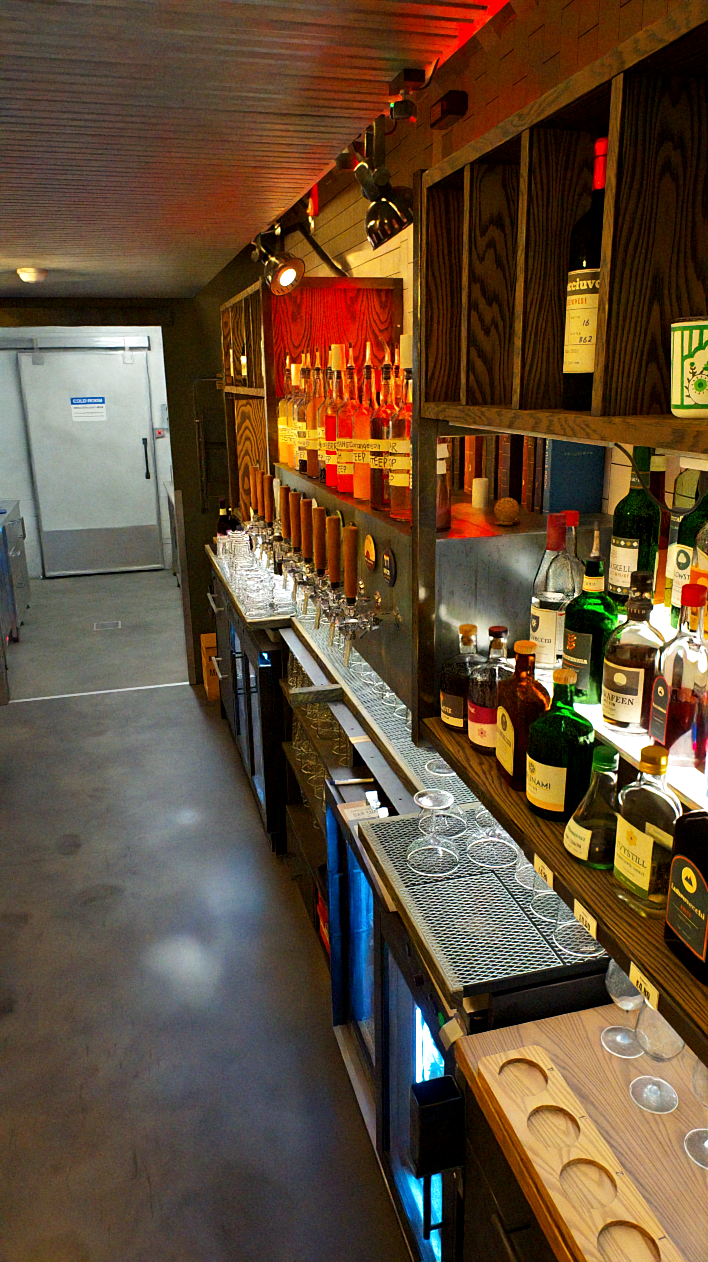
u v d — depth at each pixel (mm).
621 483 1750
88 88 1254
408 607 1669
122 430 7954
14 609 6177
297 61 1161
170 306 4657
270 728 3193
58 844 3515
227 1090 2292
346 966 2252
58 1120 2209
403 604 1698
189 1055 2412
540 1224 988
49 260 3083
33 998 2645
